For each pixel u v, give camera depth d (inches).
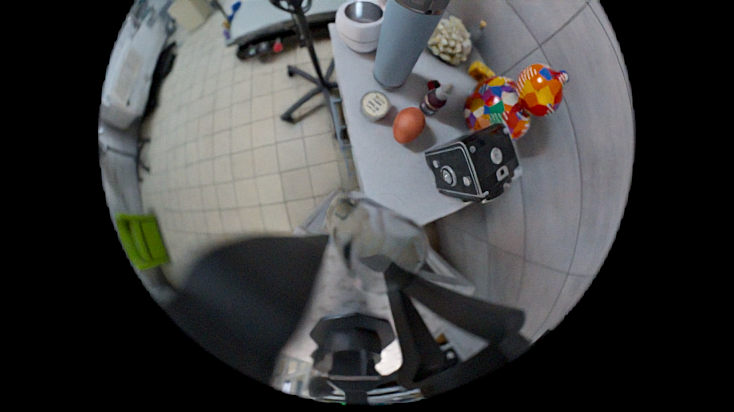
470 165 6.96
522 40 10.04
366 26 11.07
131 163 24.61
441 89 10.33
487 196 7.06
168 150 35.75
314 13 38.10
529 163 12.38
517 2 8.49
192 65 44.24
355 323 8.61
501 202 16.79
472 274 22.48
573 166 7.00
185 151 36.93
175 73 42.81
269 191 37.85
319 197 38.75
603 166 3.45
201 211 33.55
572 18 3.66
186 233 30.25
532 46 9.21
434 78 14.54
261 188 37.79
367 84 13.78
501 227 16.56
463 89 14.59
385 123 13.11
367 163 12.28
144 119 35.72
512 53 11.79
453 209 11.93
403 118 11.12
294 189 38.63
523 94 7.38
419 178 12.32
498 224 17.19
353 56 14.36
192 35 48.17
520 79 7.50
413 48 8.54
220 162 37.95
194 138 38.37
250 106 42.49
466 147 7.05
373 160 12.37
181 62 44.26
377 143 12.69
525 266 10.89
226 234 33.29
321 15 39.42
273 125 41.84
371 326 8.58
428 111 12.56
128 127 23.89
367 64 14.26
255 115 42.03
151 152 33.72
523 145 13.02
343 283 9.92
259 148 40.10
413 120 10.87
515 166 7.06
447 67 15.03
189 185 34.71
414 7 5.69
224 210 34.96
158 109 38.25
